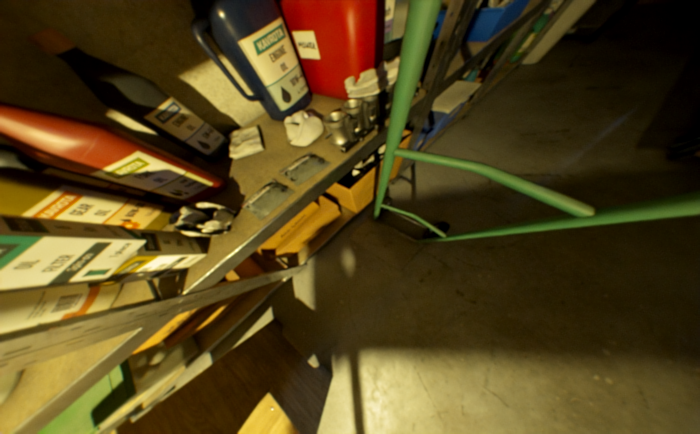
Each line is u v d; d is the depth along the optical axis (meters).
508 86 1.033
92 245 0.156
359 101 0.289
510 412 0.432
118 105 0.231
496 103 0.981
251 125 0.433
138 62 0.269
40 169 0.224
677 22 1.025
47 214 0.196
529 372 0.459
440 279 0.604
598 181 0.665
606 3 0.950
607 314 0.484
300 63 0.375
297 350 0.582
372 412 0.478
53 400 0.203
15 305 0.182
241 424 0.315
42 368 0.224
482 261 0.607
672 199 0.102
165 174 0.243
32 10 0.195
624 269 0.524
